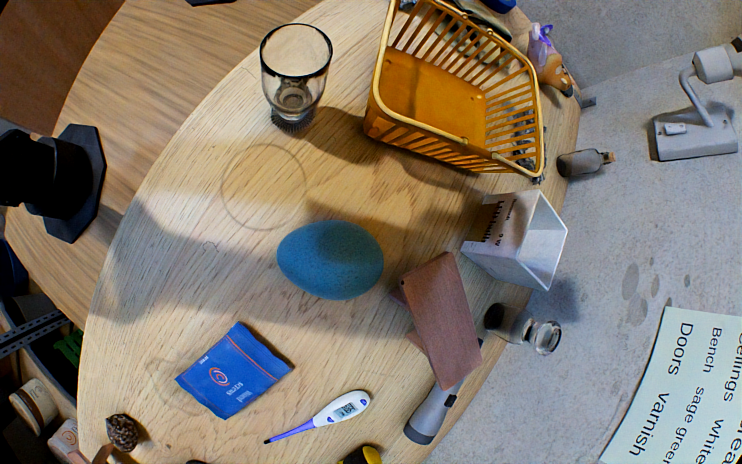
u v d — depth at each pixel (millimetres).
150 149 255
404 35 229
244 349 161
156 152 260
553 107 335
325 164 200
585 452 108
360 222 211
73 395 292
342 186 205
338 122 204
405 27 182
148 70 240
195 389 139
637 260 182
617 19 211
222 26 283
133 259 138
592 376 161
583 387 162
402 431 226
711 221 96
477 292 258
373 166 215
